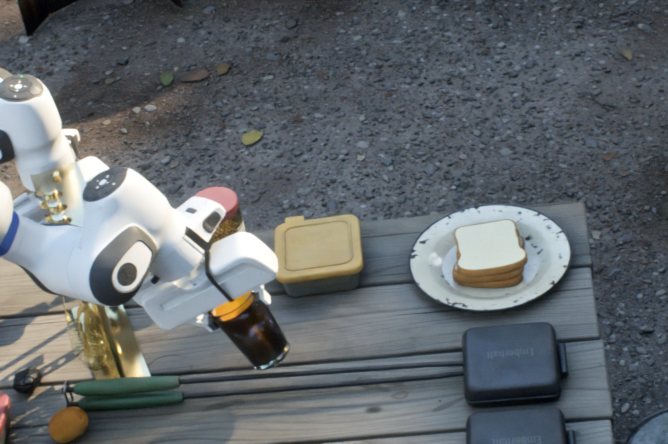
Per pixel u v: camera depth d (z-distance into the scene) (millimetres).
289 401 2557
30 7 4879
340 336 2651
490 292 2677
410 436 2468
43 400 2633
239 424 2535
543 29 4560
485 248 2698
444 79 4444
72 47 4819
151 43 4779
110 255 2252
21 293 2840
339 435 2489
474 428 2400
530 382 2456
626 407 3461
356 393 2550
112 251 2255
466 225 2747
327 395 2556
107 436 2553
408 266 2755
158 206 2304
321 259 2715
